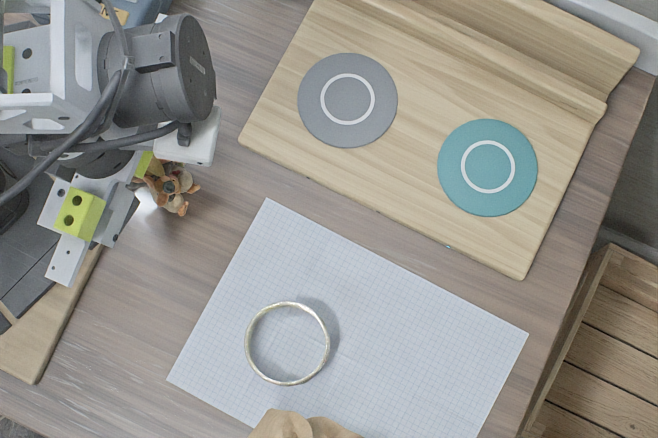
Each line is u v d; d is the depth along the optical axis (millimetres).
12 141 542
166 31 519
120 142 533
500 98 850
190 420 821
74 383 827
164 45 518
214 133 601
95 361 830
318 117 842
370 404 823
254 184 856
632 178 1216
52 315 821
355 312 836
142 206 853
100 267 844
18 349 816
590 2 806
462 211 833
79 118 504
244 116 866
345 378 827
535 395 1366
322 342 832
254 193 855
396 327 834
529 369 828
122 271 843
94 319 836
